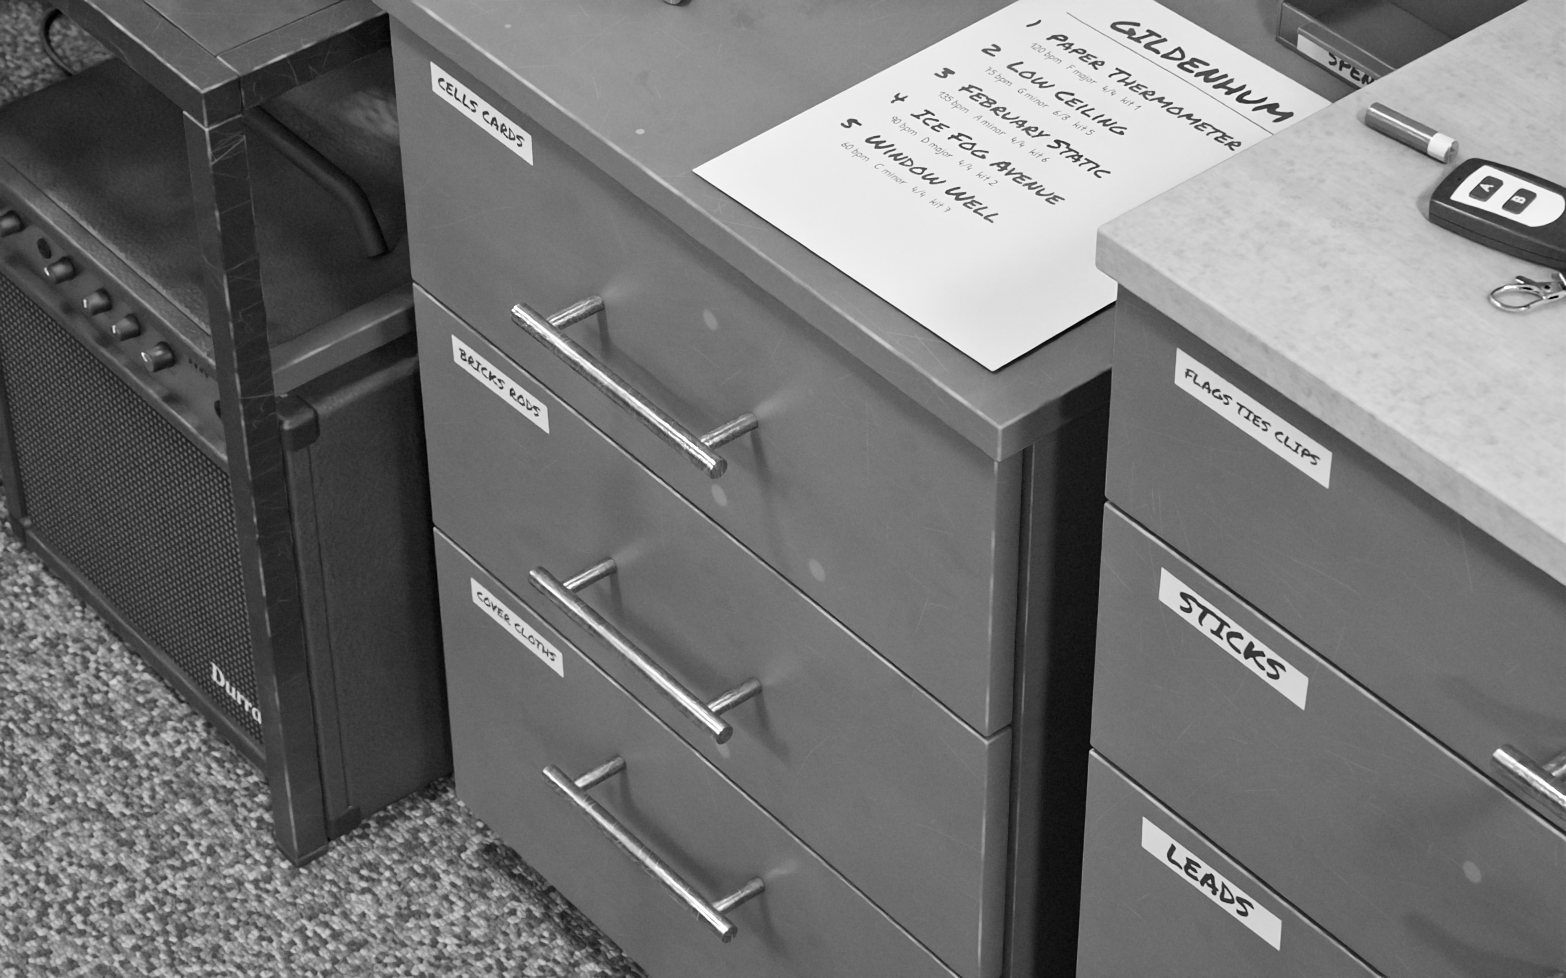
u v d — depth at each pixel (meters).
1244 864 1.789
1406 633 1.619
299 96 2.596
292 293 2.435
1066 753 2.016
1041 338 1.872
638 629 2.222
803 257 1.927
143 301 2.431
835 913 2.179
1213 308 1.618
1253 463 1.652
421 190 2.203
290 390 2.362
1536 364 1.586
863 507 1.967
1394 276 1.631
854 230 1.940
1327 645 1.666
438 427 2.316
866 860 2.123
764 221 1.949
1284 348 1.595
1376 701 1.656
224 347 2.291
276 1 2.234
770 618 2.093
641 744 2.282
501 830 2.494
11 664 2.711
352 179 2.460
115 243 2.476
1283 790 1.738
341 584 2.439
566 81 2.044
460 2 2.101
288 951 2.505
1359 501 1.606
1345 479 1.607
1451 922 1.680
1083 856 1.899
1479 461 1.540
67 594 2.765
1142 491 1.726
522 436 2.234
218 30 2.212
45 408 2.656
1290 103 2.018
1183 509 1.707
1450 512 1.562
